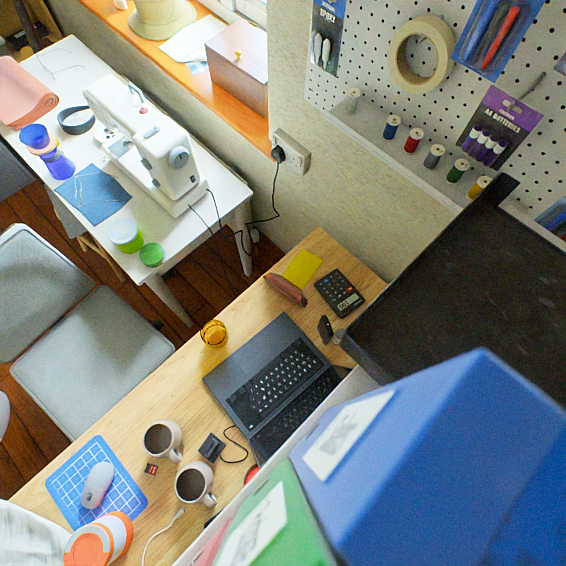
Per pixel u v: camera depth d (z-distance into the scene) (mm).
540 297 495
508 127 549
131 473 981
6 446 1685
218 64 1248
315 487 165
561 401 444
